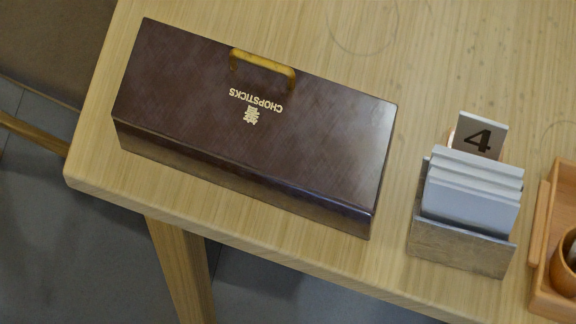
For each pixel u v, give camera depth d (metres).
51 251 1.751
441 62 1.044
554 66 1.042
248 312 1.711
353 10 1.066
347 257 0.975
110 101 1.034
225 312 1.712
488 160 0.876
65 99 1.373
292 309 1.712
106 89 1.039
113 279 1.733
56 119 1.837
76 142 1.019
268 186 0.961
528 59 1.045
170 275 1.318
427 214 0.920
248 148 0.947
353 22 1.061
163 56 0.980
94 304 1.718
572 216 0.979
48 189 1.791
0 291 1.727
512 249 0.901
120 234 1.761
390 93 1.033
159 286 1.728
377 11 1.065
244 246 0.996
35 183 1.795
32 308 1.716
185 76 0.973
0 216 1.774
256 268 1.737
